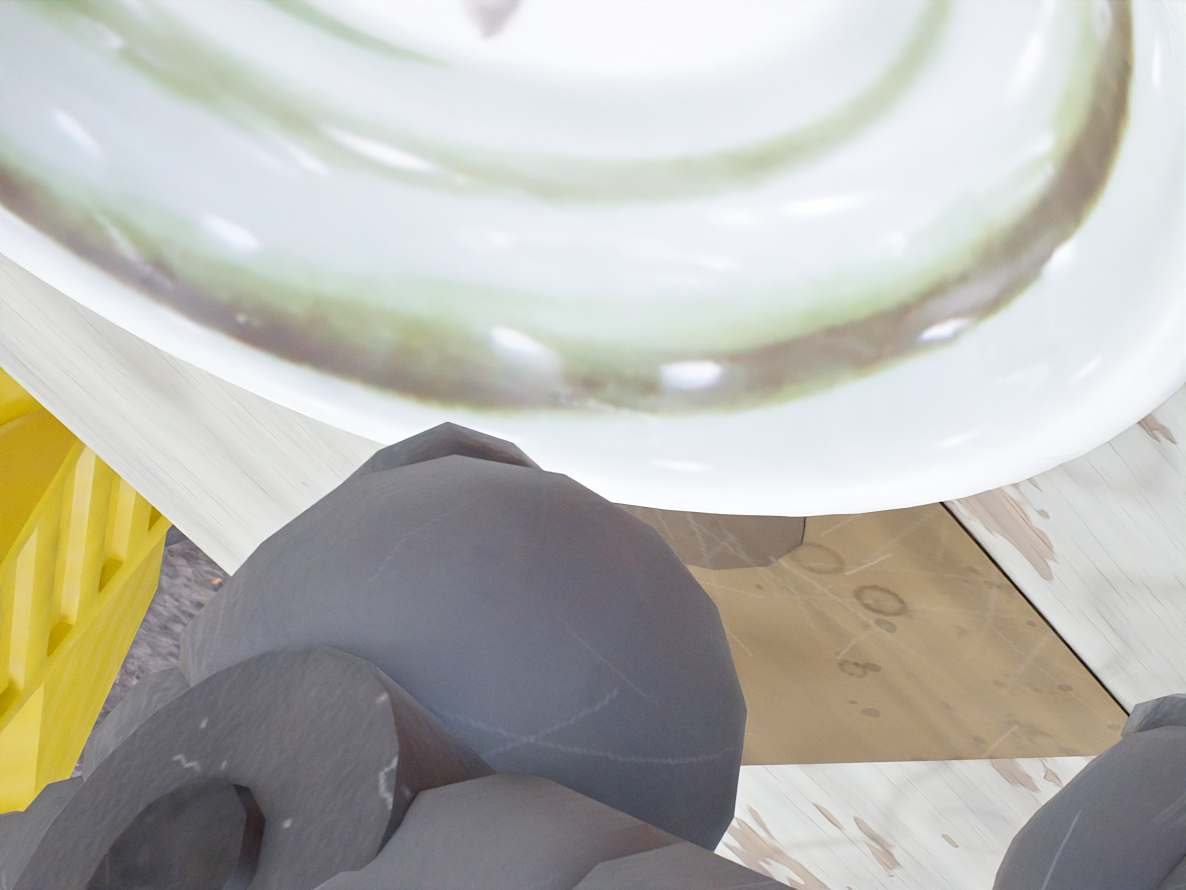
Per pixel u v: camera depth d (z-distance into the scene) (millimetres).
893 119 198
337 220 220
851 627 270
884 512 254
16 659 1278
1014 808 287
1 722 1293
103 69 216
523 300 218
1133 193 182
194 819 92
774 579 268
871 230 204
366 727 90
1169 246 177
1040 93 188
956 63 191
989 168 195
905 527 254
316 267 221
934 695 275
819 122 201
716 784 98
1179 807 124
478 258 219
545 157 213
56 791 101
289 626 96
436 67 211
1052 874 125
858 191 203
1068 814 127
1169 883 121
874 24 193
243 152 219
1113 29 179
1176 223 176
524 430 218
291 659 95
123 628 1583
